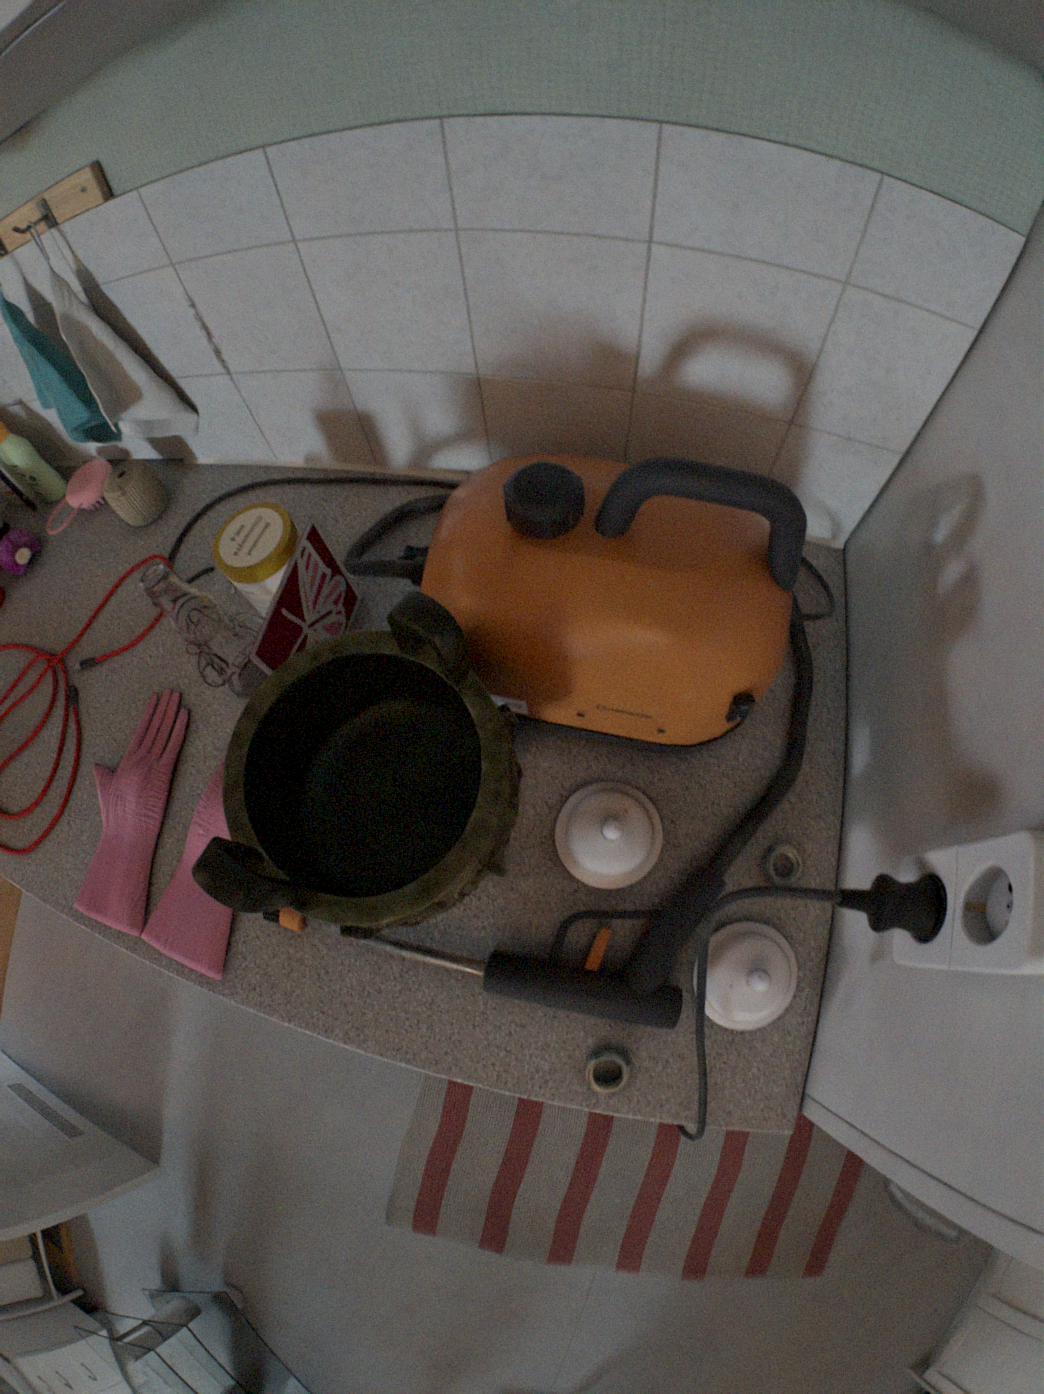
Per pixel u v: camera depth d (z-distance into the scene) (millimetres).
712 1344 838
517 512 348
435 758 421
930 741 360
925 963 247
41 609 600
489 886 471
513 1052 420
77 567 621
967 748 312
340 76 225
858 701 499
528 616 366
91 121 201
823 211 271
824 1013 413
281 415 575
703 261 336
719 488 305
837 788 491
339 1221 1012
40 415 592
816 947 440
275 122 258
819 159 236
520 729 521
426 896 287
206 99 223
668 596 356
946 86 143
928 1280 827
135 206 306
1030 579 264
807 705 504
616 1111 399
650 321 398
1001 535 296
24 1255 595
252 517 484
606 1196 1038
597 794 472
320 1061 1172
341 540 607
